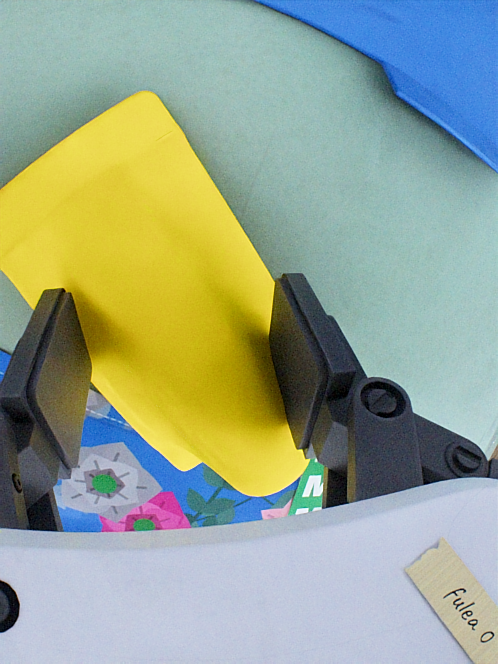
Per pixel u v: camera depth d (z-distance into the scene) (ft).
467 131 0.381
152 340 0.275
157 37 0.323
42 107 0.318
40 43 0.291
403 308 0.491
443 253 0.483
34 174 0.292
